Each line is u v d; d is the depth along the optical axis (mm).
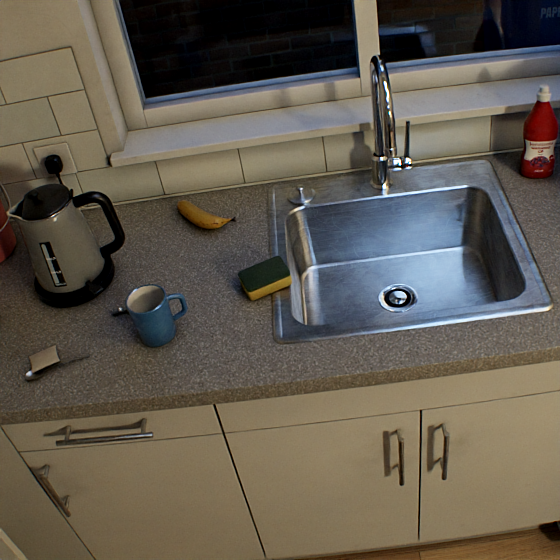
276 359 1319
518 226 1482
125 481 1556
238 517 1675
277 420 1418
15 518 1668
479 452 1527
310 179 1716
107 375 1349
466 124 1641
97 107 1587
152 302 1403
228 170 1710
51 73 1519
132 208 1737
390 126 1332
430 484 1607
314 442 1473
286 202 1659
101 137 1640
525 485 1635
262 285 1422
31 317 1500
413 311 1589
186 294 1483
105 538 1737
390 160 1610
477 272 1648
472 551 1907
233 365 1323
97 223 1713
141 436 1371
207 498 1612
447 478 1593
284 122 1654
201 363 1338
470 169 1653
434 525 1743
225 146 1636
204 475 1546
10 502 1616
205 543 1762
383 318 1351
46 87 1541
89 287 1480
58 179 1681
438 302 1598
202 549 1784
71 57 1496
